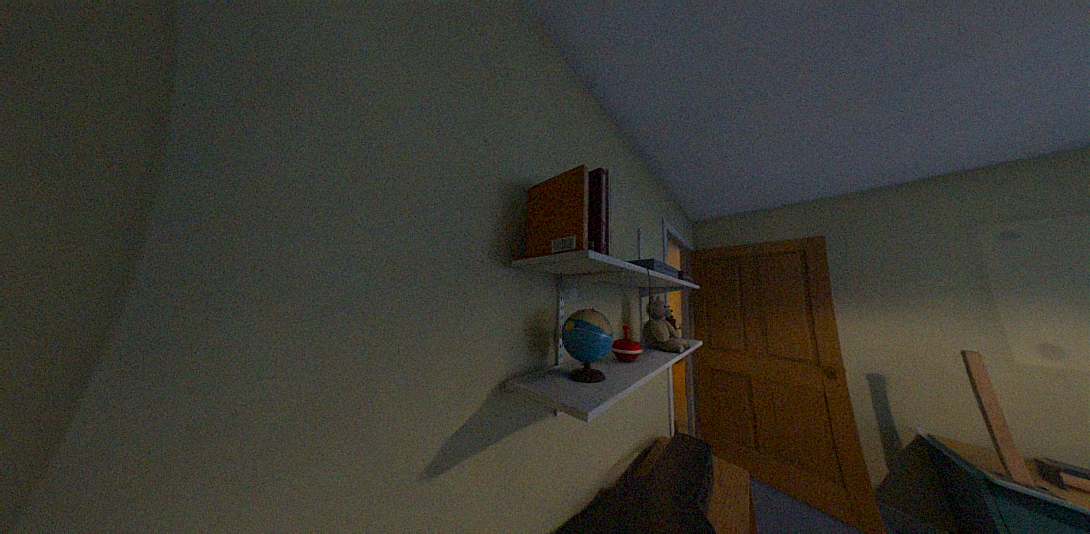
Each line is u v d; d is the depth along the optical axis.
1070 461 1.551
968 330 1.694
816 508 1.848
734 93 1.076
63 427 0.262
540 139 0.794
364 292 0.416
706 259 2.430
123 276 0.271
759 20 0.825
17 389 0.205
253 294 0.333
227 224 0.324
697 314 2.424
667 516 0.781
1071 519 1.333
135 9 0.255
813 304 1.908
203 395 0.308
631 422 1.193
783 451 1.953
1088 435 1.534
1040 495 1.324
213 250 0.316
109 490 0.280
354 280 0.407
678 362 5.665
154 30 0.281
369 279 0.422
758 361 2.082
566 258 0.520
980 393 1.416
